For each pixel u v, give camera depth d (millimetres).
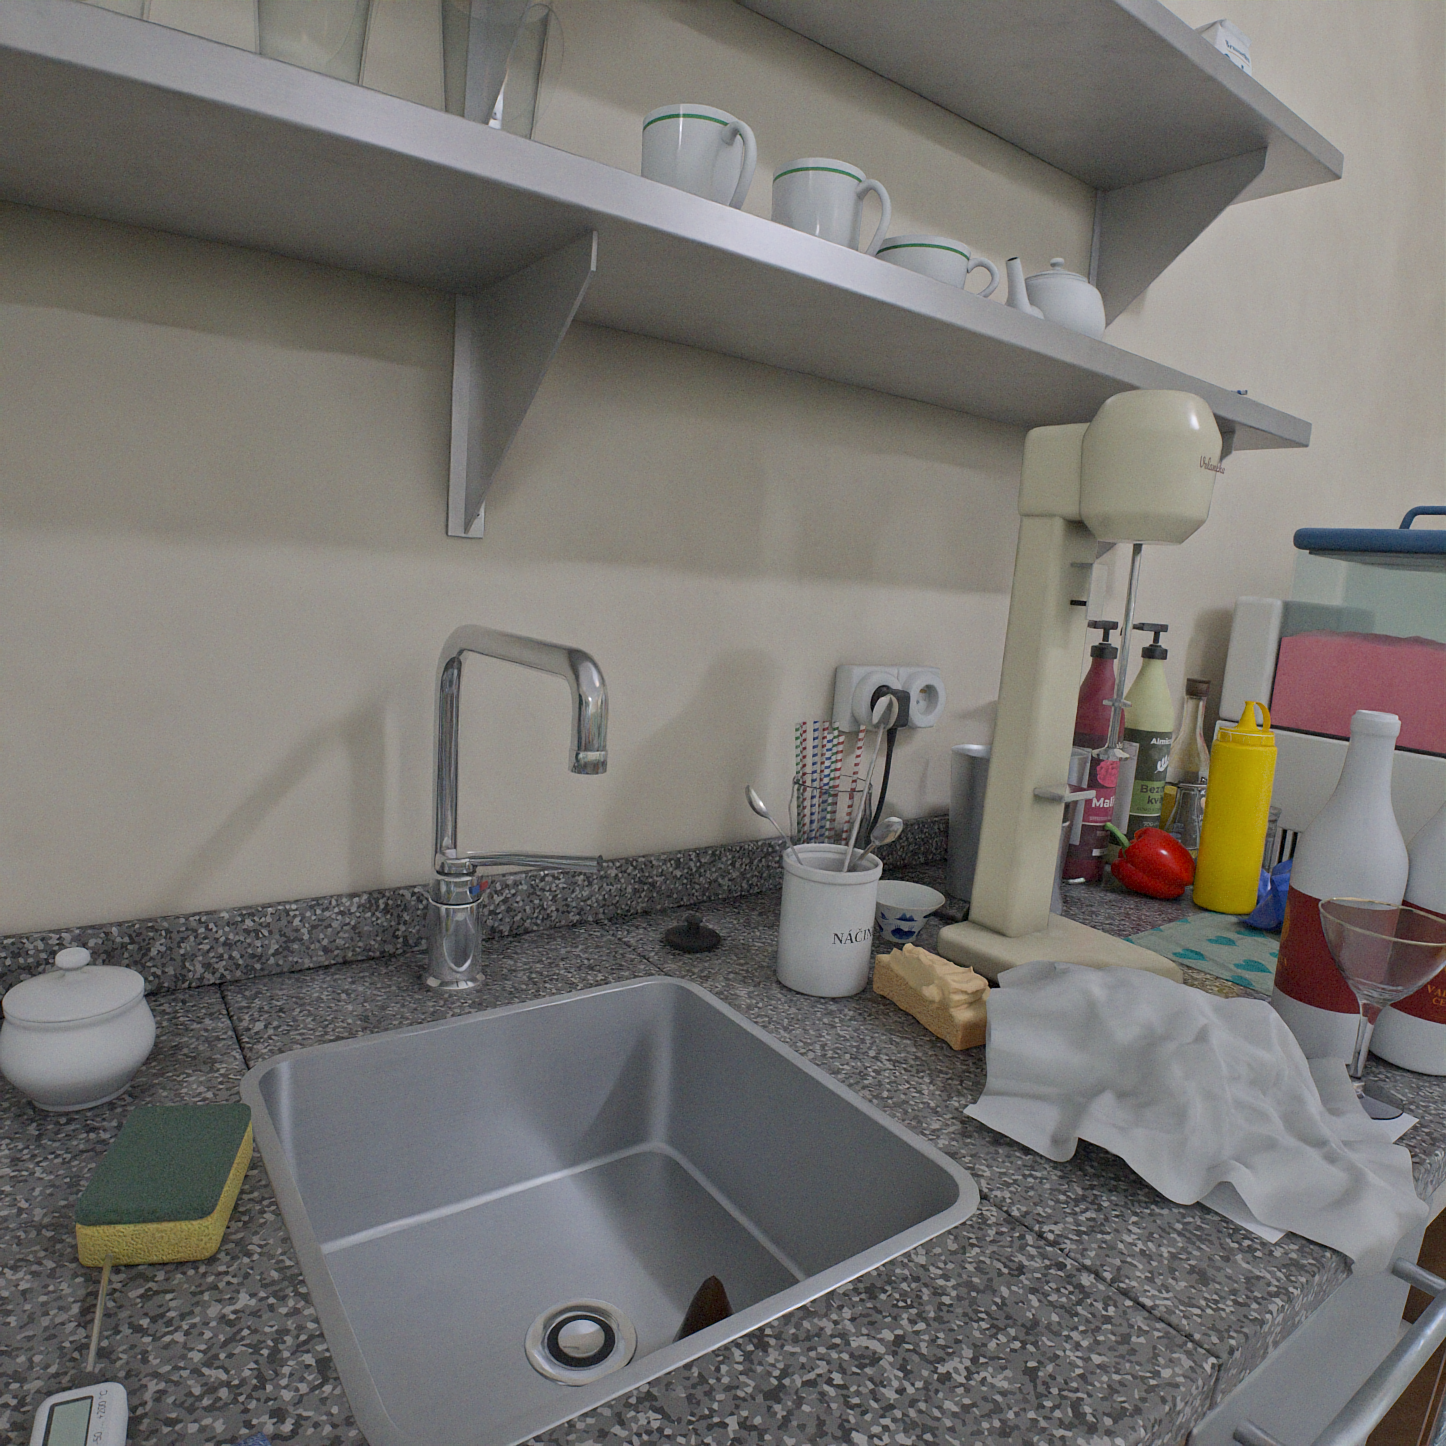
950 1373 415
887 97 991
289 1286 437
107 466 649
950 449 1135
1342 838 713
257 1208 489
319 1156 660
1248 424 1060
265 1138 547
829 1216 659
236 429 693
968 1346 432
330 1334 409
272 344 697
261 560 719
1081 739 1160
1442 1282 775
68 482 637
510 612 845
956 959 868
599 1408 385
